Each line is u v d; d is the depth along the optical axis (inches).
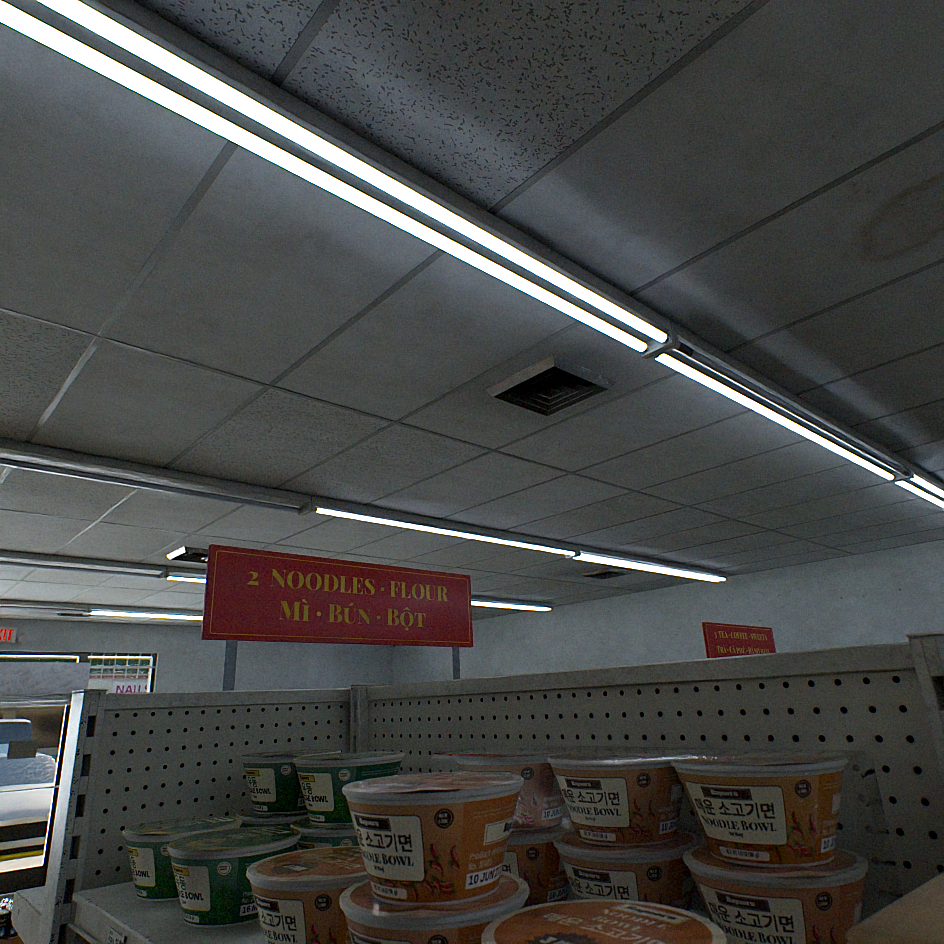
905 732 23.75
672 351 95.05
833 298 87.54
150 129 58.01
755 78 55.66
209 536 190.32
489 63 53.33
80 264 74.74
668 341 88.97
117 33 45.99
